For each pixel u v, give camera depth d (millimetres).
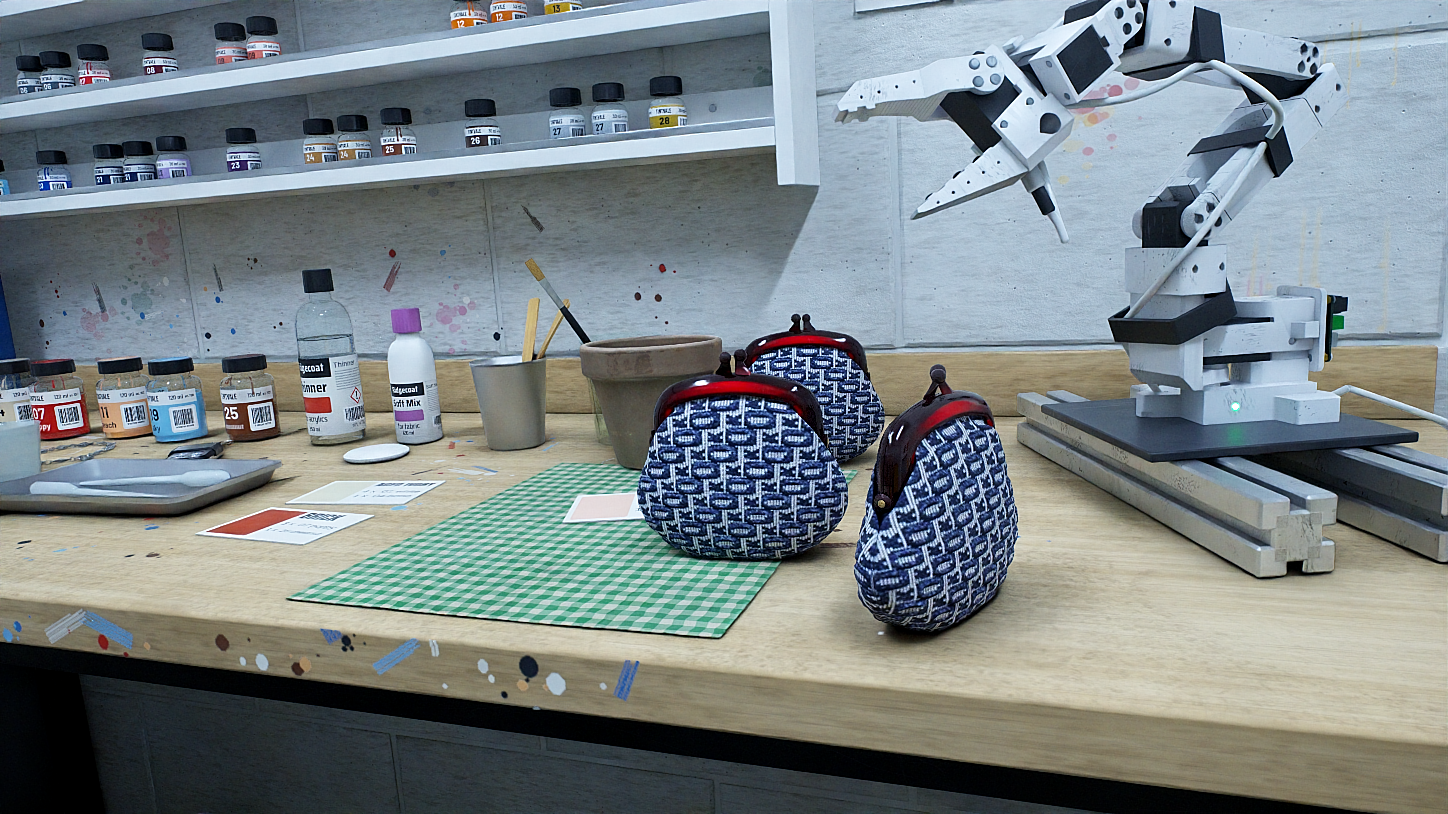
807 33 881
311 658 501
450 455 879
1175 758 363
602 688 443
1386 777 340
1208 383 612
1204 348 606
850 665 414
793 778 1059
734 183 956
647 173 984
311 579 566
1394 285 788
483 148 940
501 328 1074
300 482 810
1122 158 838
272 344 1189
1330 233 796
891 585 411
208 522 704
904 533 413
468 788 1217
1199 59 547
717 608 482
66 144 1240
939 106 563
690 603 490
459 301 1088
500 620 487
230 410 993
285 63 998
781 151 843
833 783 1044
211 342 1221
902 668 409
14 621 575
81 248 1265
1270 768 353
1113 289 859
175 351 1244
